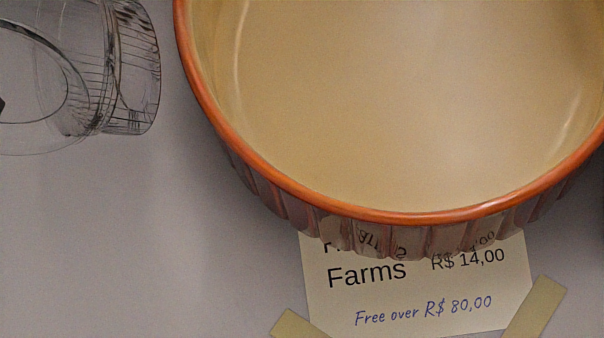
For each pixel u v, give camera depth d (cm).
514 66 76.7
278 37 77.1
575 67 76.7
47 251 75.3
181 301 74.7
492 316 74.4
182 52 69.1
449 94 76.4
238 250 75.3
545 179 67.7
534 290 74.7
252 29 77.2
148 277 75.0
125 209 75.8
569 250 75.3
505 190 75.2
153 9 78.2
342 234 71.6
